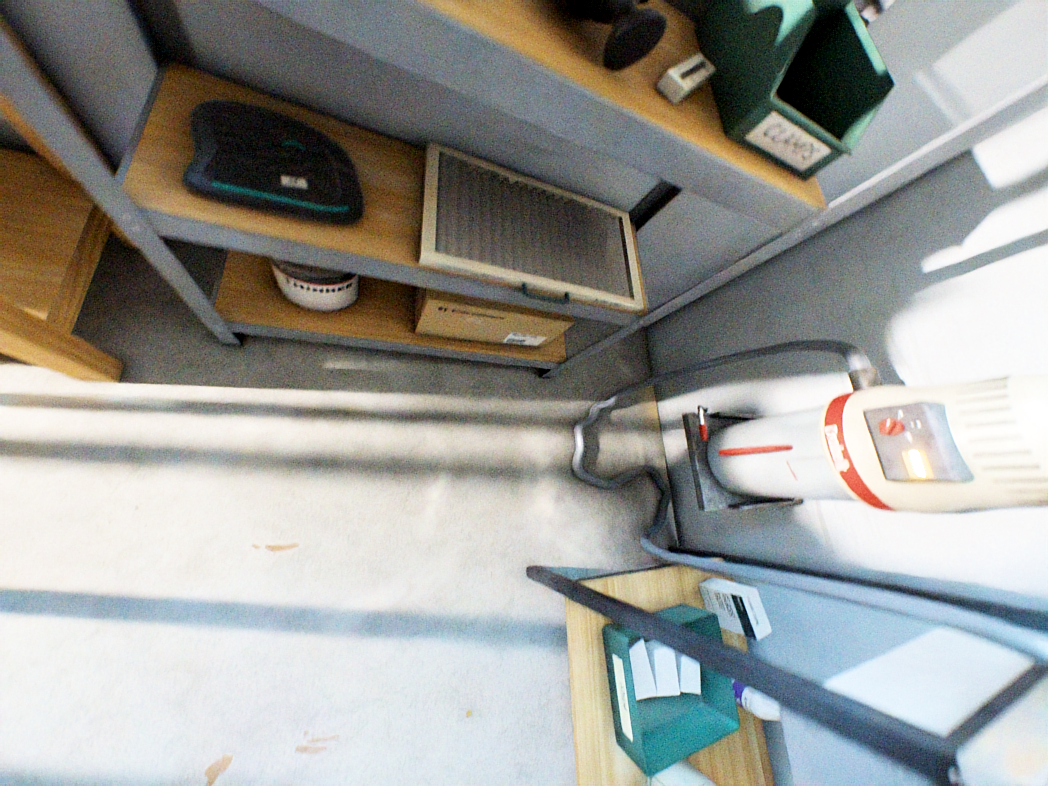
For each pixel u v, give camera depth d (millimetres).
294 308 838
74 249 640
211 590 739
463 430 1069
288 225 534
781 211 497
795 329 1007
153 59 513
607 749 774
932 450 505
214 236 509
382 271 604
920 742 317
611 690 802
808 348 800
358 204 569
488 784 841
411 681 837
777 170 476
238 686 715
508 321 901
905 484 561
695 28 496
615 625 844
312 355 953
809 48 516
